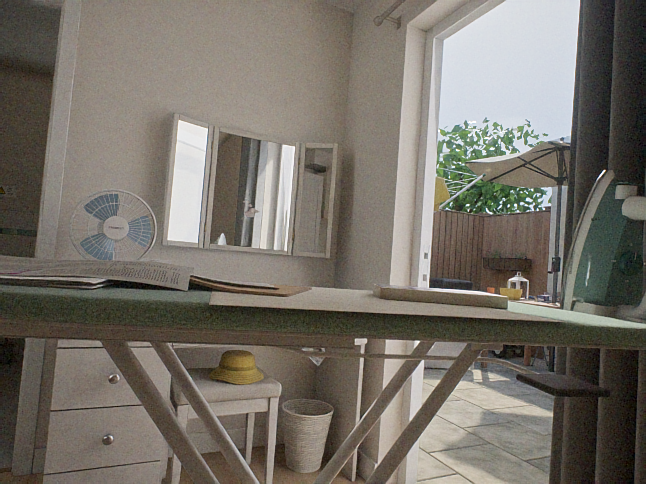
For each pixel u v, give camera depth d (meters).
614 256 0.718
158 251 1.984
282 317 0.428
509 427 2.719
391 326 0.451
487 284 5.967
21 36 3.028
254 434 2.155
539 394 3.564
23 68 3.582
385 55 2.098
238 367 1.717
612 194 0.751
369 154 2.153
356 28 2.406
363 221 2.147
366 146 2.187
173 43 2.024
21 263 0.565
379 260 1.984
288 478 1.870
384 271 1.939
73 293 0.411
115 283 0.537
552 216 5.155
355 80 2.361
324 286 2.352
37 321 0.397
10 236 3.538
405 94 1.942
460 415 2.881
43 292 0.400
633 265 0.715
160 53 1.998
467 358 0.596
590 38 0.986
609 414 0.880
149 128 1.973
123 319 0.399
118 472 1.468
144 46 1.968
